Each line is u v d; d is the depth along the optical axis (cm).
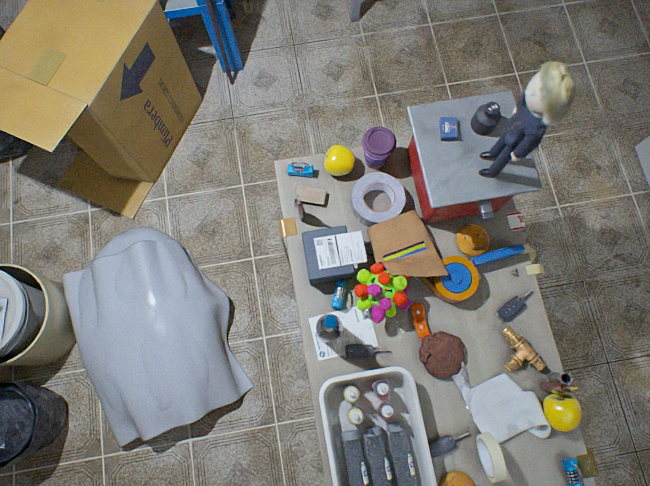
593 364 195.6
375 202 128.7
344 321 120.6
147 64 174.0
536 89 79.1
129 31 161.0
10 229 210.3
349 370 117.6
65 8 163.4
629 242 208.6
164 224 210.9
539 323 120.5
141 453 187.2
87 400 192.2
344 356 118.5
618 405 191.5
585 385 193.5
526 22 237.2
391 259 118.5
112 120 168.1
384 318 120.8
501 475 103.6
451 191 107.4
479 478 111.4
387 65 231.1
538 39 234.8
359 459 109.0
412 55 232.5
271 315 200.7
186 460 186.5
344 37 235.3
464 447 113.1
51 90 155.3
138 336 177.3
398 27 236.6
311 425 189.7
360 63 231.4
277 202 213.4
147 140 194.6
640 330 199.0
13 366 195.6
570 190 214.8
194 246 208.3
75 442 188.2
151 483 184.4
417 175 123.6
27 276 192.8
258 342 197.9
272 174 216.8
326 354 118.6
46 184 215.7
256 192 214.6
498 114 106.8
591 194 214.3
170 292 183.3
